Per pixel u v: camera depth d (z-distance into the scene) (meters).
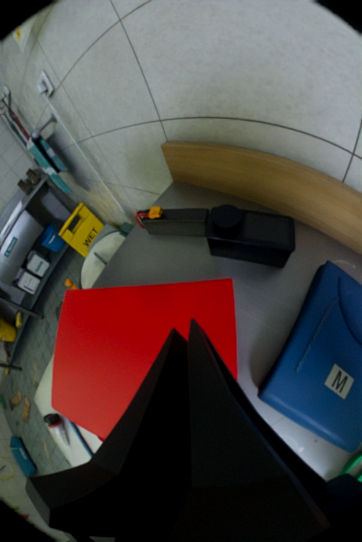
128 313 0.160
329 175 0.141
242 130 0.175
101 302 0.175
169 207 0.292
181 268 0.232
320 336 0.124
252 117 0.151
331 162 0.127
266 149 0.178
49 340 1.324
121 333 0.153
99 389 0.132
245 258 0.204
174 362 0.058
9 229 0.895
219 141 0.212
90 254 0.697
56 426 0.146
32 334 1.436
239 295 0.195
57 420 0.156
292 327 0.161
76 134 0.384
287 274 0.188
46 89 0.199
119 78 0.169
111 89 0.196
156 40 0.094
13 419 0.953
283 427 0.116
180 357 0.063
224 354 0.122
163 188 0.410
